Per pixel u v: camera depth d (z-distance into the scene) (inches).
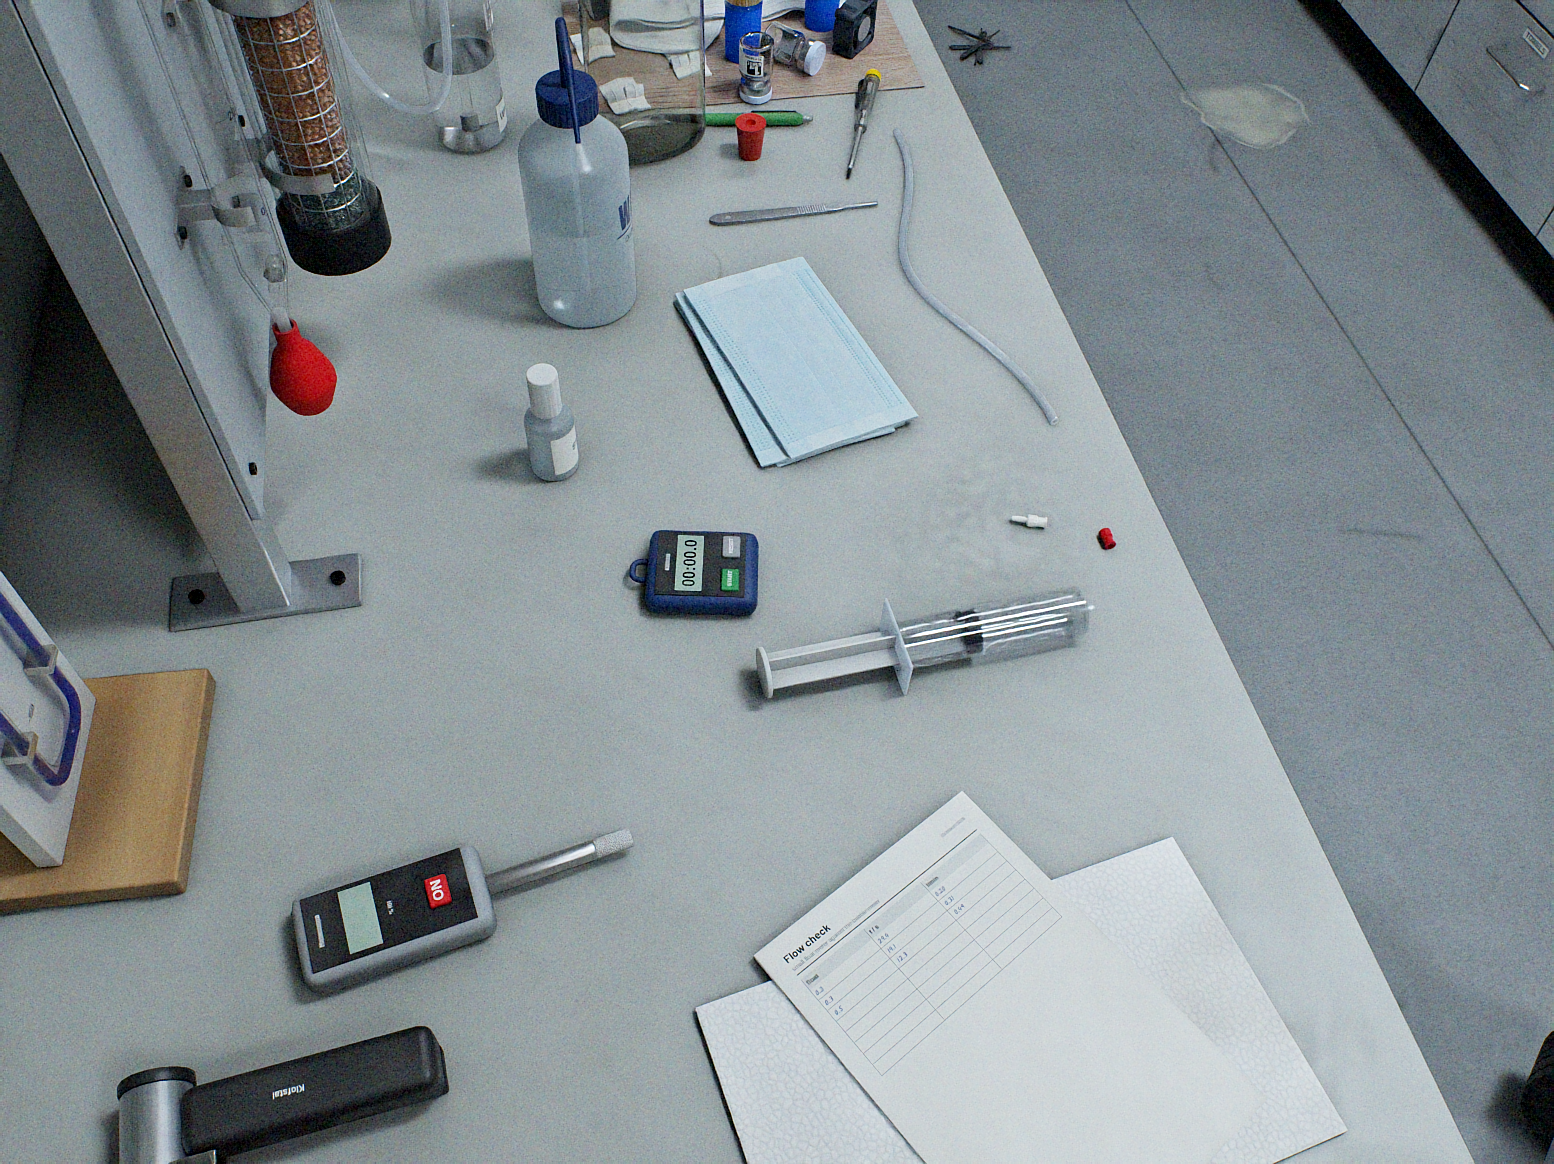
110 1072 24.18
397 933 25.06
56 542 31.38
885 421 34.27
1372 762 69.91
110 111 21.27
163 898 26.20
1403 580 77.39
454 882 25.71
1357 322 90.86
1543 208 89.72
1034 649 30.61
